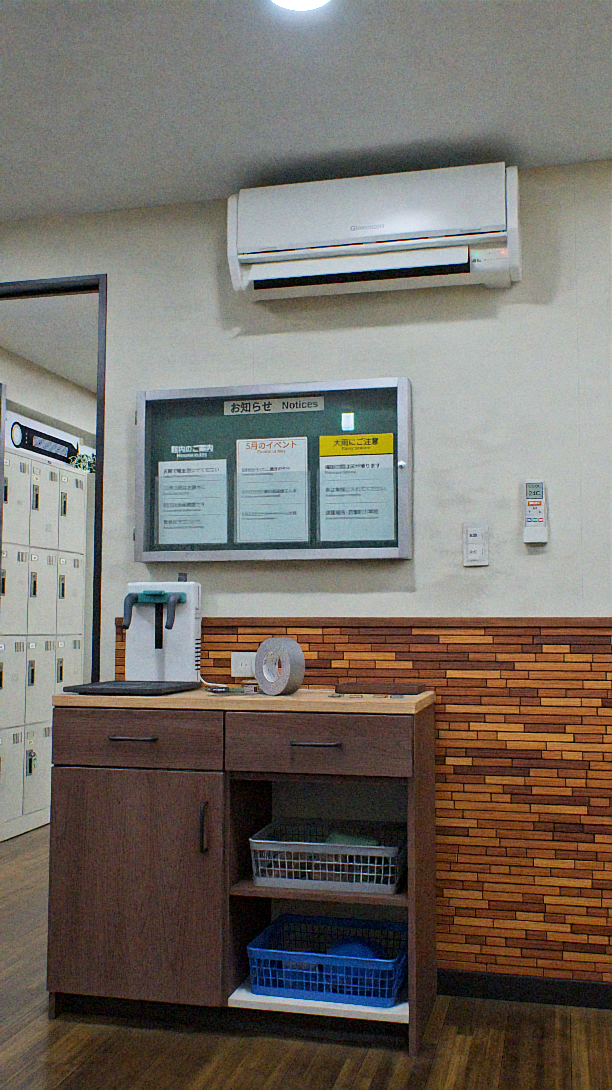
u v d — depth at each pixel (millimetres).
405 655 2803
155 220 3098
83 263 3144
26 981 2799
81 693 2607
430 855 2618
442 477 2826
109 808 2520
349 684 2788
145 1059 2300
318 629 2867
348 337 2923
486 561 2772
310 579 2892
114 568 3037
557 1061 2292
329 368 2929
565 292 2788
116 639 3010
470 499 2803
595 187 2792
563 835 2667
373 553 2780
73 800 2545
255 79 2381
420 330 2875
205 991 2426
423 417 2853
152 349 3065
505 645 2742
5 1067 2257
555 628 2715
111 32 2193
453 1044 2384
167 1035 2434
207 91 2435
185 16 2134
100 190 2993
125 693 2560
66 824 2544
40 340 4582
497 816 2710
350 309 2929
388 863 2633
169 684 2838
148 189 2986
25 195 3029
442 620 2780
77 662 5316
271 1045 2377
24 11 2118
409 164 2821
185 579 2908
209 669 2933
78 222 3159
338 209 2736
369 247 2719
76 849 2532
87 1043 2387
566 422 2759
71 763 2554
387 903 2365
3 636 4617
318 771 2404
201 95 2454
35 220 3196
